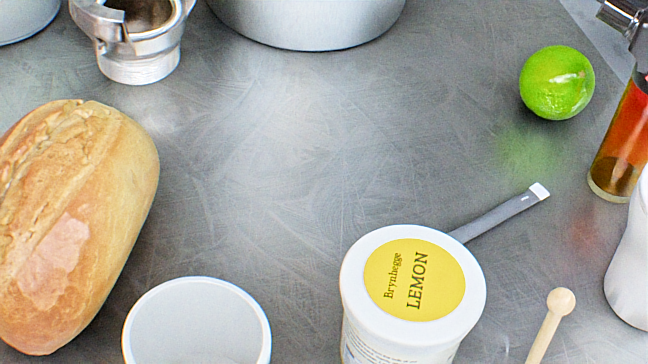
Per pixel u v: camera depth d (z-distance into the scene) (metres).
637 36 0.490
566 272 0.510
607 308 0.498
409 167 0.538
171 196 0.465
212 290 0.364
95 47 0.485
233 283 0.437
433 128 0.571
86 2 0.467
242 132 0.518
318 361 0.418
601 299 0.502
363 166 0.527
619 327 0.490
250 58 0.570
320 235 0.478
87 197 0.361
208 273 0.436
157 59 0.514
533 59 0.584
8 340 0.347
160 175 0.474
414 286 0.385
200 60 0.554
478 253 0.502
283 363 0.411
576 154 0.592
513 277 0.496
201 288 0.363
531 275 0.501
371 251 0.393
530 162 0.573
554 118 0.593
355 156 0.532
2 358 0.358
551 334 0.375
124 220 0.378
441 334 0.371
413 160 0.544
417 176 0.534
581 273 0.513
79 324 0.359
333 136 0.539
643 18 0.487
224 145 0.506
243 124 0.523
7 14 0.493
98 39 0.482
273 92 0.552
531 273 0.502
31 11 0.509
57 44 0.524
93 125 0.389
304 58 0.586
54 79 0.501
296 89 0.561
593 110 0.633
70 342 0.378
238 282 0.438
